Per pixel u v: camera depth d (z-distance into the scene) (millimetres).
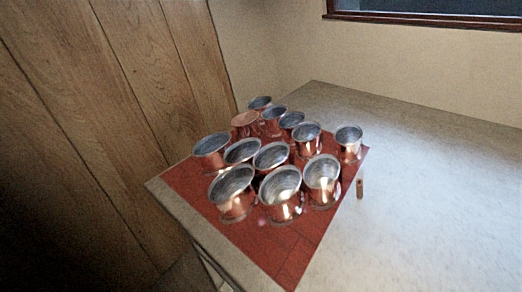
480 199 423
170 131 681
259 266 319
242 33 927
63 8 463
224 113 847
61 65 470
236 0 881
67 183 498
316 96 852
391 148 564
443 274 310
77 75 492
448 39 664
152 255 677
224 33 851
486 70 642
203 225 378
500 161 518
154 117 637
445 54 685
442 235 360
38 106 449
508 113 653
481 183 458
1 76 407
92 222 544
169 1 636
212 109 800
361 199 424
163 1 623
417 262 324
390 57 786
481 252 336
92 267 554
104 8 518
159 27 622
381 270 315
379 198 426
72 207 510
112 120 555
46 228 478
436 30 673
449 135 614
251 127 574
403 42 741
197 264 744
